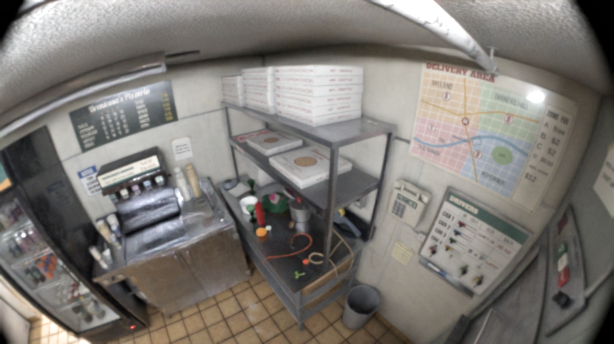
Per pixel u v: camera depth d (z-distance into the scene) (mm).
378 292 1540
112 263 1129
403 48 773
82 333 969
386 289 1446
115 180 1204
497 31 238
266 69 1000
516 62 419
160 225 1495
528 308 337
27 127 723
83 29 160
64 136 989
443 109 742
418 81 790
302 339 1540
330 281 1473
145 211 1553
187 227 1503
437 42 550
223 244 1607
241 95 1366
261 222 1527
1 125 262
